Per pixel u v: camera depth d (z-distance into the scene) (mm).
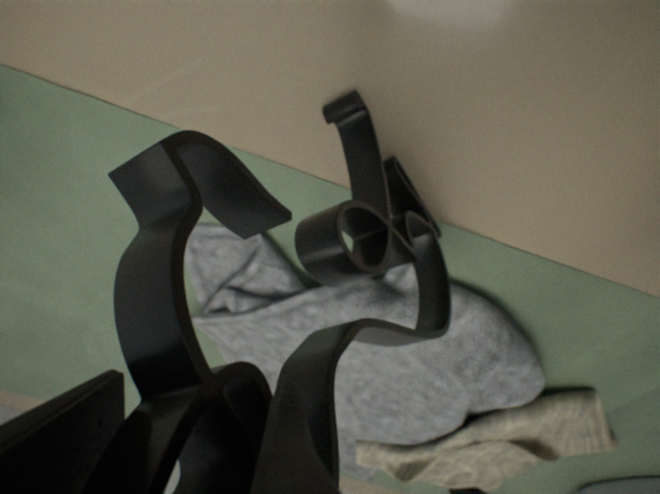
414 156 220
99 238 294
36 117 232
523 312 292
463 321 272
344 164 229
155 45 198
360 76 195
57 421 67
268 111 213
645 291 265
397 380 321
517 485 510
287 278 280
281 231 269
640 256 247
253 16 183
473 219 244
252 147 229
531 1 166
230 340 335
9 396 524
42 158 252
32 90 221
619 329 292
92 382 79
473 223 246
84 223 285
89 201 270
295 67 196
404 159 222
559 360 325
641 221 230
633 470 440
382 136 215
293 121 215
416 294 266
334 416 106
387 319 266
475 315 272
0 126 240
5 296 362
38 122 234
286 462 54
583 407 336
